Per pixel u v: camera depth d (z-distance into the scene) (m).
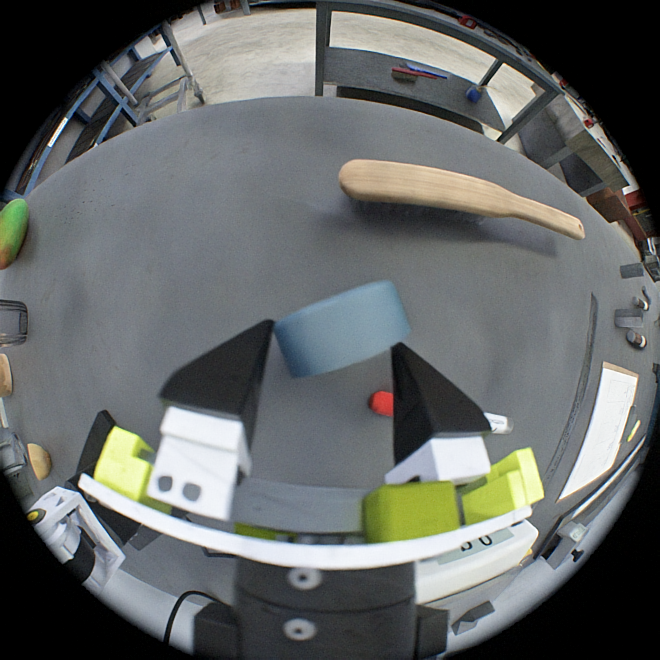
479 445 0.067
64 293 0.160
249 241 0.166
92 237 0.160
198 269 0.165
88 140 0.676
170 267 0.164
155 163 0.161
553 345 0.176
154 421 0.167
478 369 0.173
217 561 0.171
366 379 0.171
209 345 0.167
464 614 0.098
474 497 0.070
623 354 0.185
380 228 0.168
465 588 0.108
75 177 0.155
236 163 0.164
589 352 0.178
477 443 0.068
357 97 1.023
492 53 0.323
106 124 0.674
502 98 1.050
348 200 0.167
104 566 0.068
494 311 0.173
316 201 0.167
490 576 0.109
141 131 0.158
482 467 0.061
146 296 0.164
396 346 0.113
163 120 0.159
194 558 0.171
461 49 1.023
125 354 0.164
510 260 0.172
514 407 0.176
